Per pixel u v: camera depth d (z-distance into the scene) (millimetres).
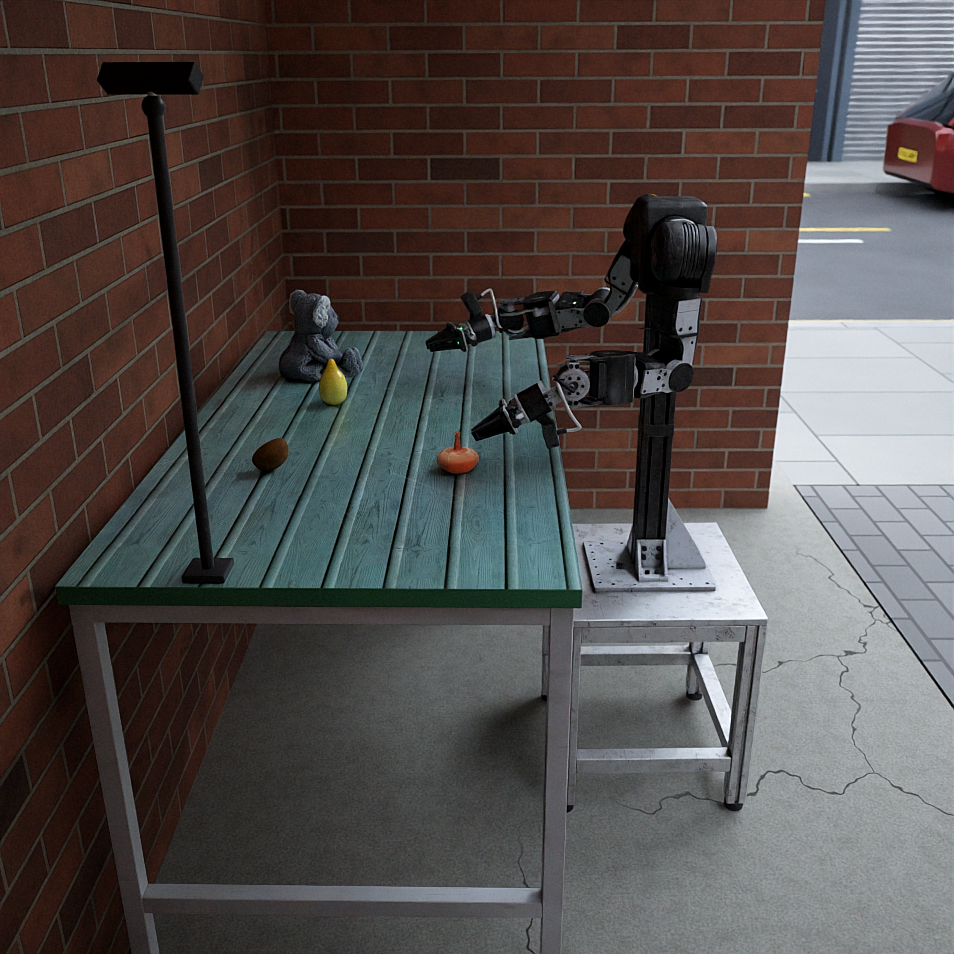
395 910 1683
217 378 2484
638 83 3099
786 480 3880
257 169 2927
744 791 2168
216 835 2128
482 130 3153
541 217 3253
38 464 1485
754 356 3424
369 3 3018
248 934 1888
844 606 2996
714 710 2294
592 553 2248
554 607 1446
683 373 1862
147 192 1968
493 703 2557
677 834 2125
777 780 2281
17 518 1417
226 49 2575
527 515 1665
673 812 2187
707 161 3184
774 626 2894
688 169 3194
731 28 3038
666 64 3077
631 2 3013
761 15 3024
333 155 3185
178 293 1318
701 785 2267
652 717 2500
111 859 1772
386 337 2716
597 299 2189
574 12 3024
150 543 1576
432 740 2420
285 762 2347
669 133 3153
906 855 2066
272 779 2292
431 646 2804
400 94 3115
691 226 1768
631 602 2067
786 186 3212
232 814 2187
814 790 2250
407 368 2447
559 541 1576
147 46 1969
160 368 2046
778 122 3139
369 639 2839
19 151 1425
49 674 1521
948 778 2285
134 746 1890
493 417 1830
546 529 1616
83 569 1497
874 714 2507
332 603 1451
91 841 1682
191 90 1211
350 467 1862
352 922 1913
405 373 2409
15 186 1412
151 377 1991
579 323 2218
